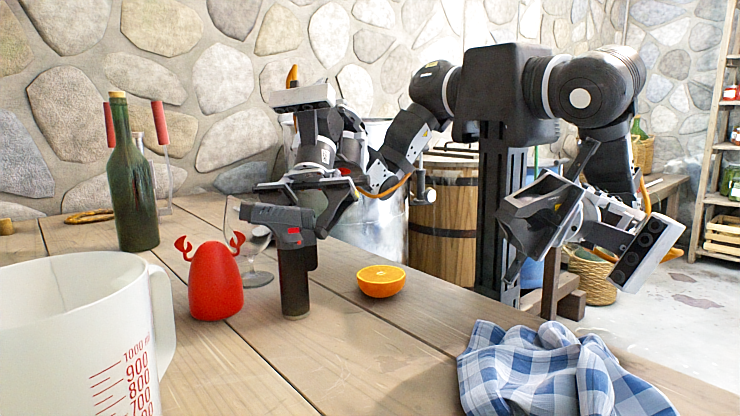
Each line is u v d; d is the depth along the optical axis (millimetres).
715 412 374
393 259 1309
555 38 2684
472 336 483
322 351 479
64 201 1149
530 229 420
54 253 832
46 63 1085
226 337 513
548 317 1859
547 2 2555
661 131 3268
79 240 910
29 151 1084
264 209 516
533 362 396
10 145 1059
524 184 761
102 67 1162
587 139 412
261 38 1435
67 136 1130
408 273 690
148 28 1212
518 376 391
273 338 508
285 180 602
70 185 1157
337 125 653
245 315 566
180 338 514
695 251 2905
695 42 3025
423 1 1889
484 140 745
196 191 1377
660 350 1952
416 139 813
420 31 1919
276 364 458
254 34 1423
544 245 426
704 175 2796
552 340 403
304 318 554
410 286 641
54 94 1096
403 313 560
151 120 1255
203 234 929
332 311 570
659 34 3176
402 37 1854
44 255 822
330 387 418
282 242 524
